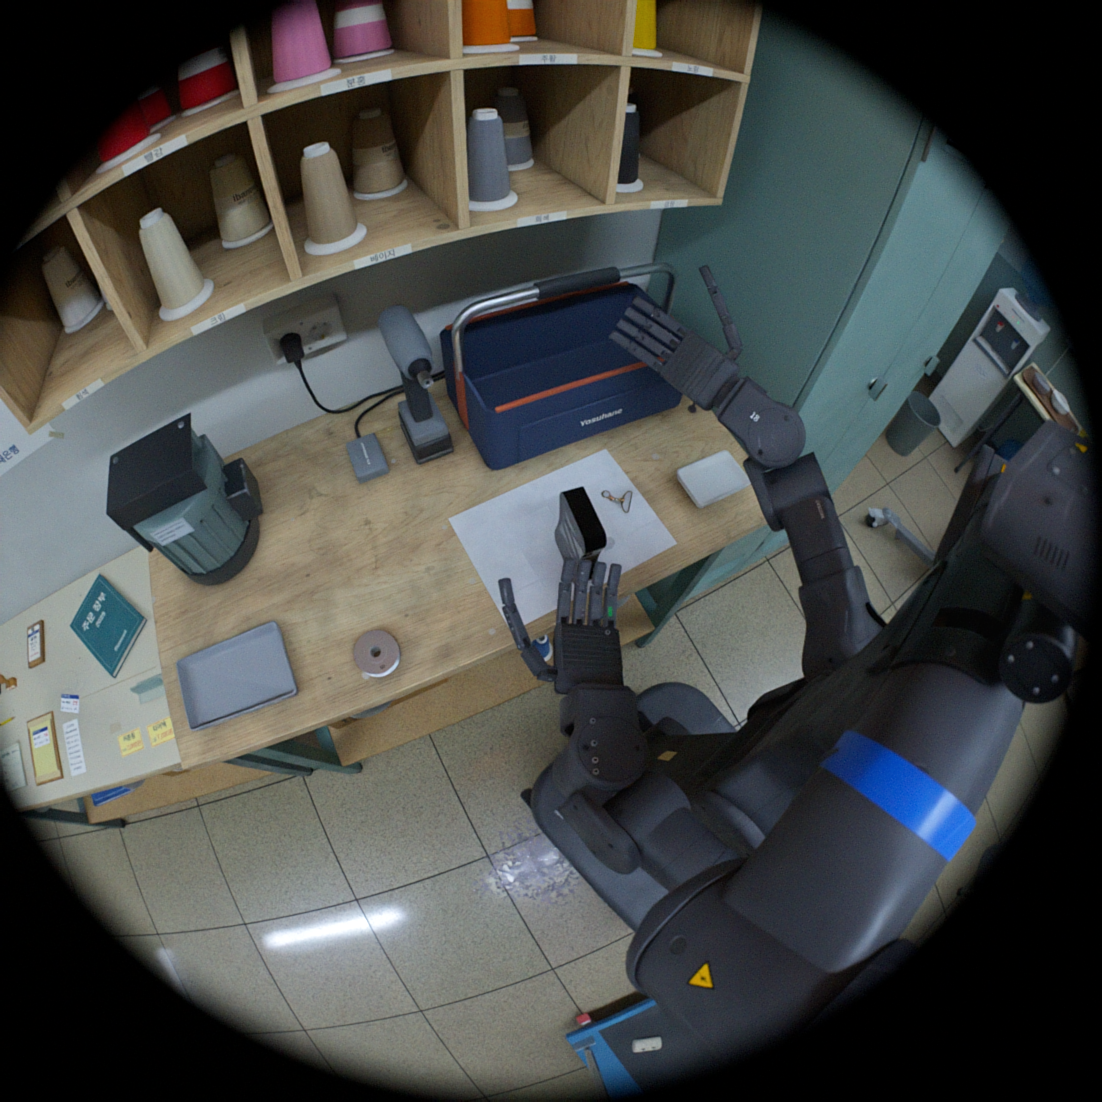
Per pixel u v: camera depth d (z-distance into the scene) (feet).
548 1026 3.232
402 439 2.949
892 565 5.781
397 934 3.755
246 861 3.986
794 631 5.366
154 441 1.919
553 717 4.942
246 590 2.467
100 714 2.388
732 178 2.128
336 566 2.550
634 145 1.580
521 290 2.292
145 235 1.080
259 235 1.586
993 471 1.013
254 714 2.151
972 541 0.823
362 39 1.068
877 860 0.465
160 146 0.787
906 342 2.463
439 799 4.506
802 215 1.867
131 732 2.362
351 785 4.525
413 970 3.550
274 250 1.525
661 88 1.635
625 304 3.133
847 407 2.869
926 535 6.022
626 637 4.617
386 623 2.410
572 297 2.907
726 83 1.328
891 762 0.536
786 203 1.912
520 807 4.488
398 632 2.390
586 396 2.616
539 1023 3.254
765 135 1.755
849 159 1.431
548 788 3.493
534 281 2.942
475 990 3.462
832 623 1.721
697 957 0.549
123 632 2.638
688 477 2.837
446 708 4.279
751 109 1.714
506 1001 3.400
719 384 2.055
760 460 1.912
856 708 0.779
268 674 2.246
